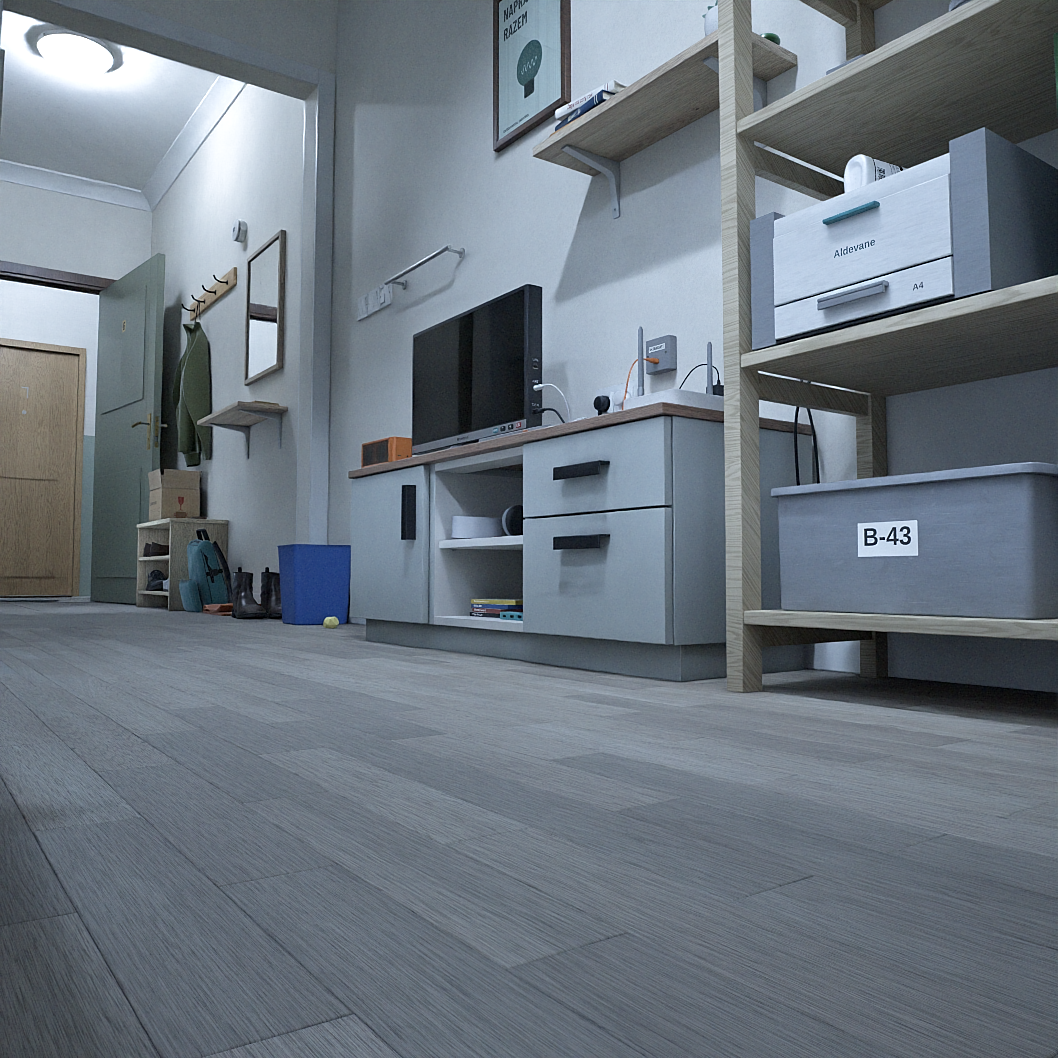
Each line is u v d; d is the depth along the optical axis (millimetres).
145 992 365
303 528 3518
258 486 4195
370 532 2325
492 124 2647
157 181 5831
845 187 1261
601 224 2224
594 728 1017
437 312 2876
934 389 1495
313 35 3566
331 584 3195
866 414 1544
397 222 3126
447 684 1433
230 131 4756
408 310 3037
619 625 1535
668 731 997
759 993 367
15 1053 315
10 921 438
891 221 1155
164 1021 341
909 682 1454
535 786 735
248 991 367
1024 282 1099
